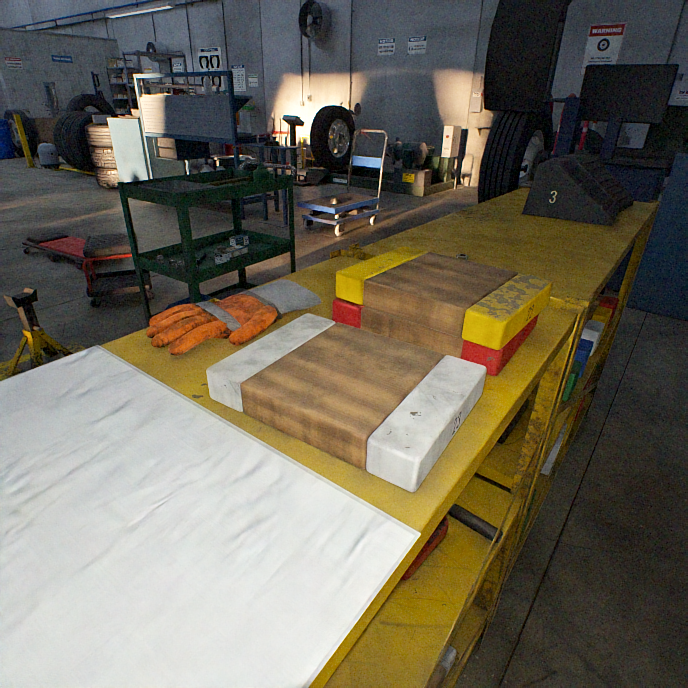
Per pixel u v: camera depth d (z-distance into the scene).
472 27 6.812
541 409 0.833
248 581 0.309
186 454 0.418
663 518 1.537
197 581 0.308
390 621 0.702
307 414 0.415
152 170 5.992
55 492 0.374
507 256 0.990
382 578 0.313
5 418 0.458
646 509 1.571
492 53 3.170
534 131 3.454
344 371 0.478
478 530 0.839
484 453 0.455
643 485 1.672
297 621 0.285
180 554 0.326
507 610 1.247
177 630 0.279
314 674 0.259
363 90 8.261
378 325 0.619
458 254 0.968
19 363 2.349
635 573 1.352
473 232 1.170
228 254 2.286
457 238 1.114
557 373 0.789
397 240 1.086
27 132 10.017
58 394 0.498
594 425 1.985
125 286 3.090
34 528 0.342
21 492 0.373
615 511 1.562
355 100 8.432
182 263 2.194
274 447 0.431
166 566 0.317
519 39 3.050
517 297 0.564
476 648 1.158
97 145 6.603
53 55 10.891
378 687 0.621
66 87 11.322
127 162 6.236
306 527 0.349
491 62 3.199
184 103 5.125
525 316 0.563
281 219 5.303
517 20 3.036
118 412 0.472
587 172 1.457
